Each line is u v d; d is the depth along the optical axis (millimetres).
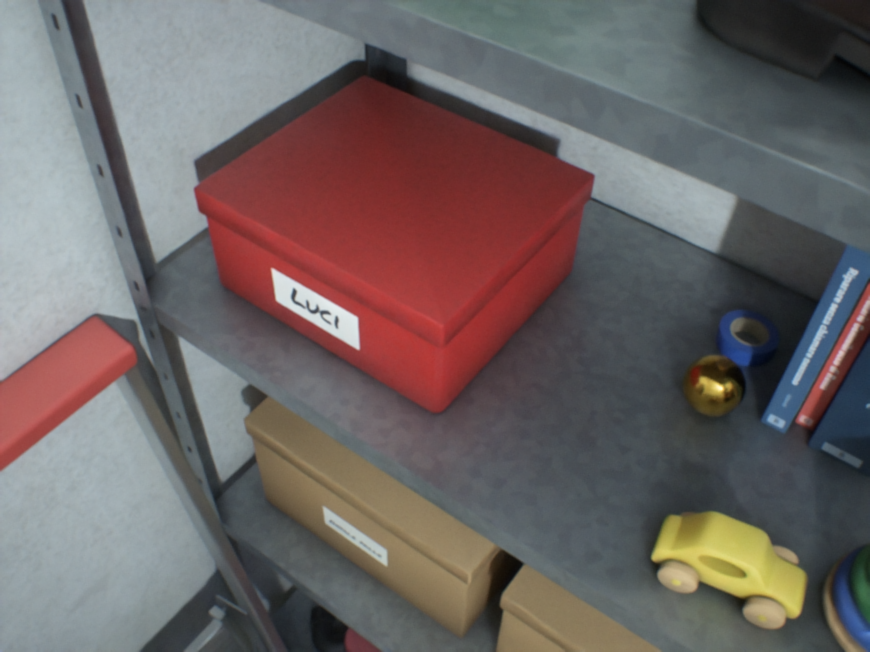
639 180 1006
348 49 1096
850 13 390
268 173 853
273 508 1267
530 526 740
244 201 822
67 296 894
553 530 737
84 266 895
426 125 915
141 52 828
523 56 426
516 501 756
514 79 439
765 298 938
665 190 992
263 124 1028
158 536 1247
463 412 822
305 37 1017
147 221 942
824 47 402
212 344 877
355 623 1149
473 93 1083
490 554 1021
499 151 886
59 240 851
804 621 683
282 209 815
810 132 385
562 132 1034
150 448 1135
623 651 926
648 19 454
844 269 668
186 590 1388
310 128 907
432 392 794
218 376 1191
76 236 867
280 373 850
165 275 941
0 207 775
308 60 1041
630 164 1001
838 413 756
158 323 987
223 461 1303
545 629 953
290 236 789
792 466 787
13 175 771
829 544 731
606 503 757
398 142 893
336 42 1069
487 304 785
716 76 416
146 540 1226
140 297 917
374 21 473
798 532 739
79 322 925
